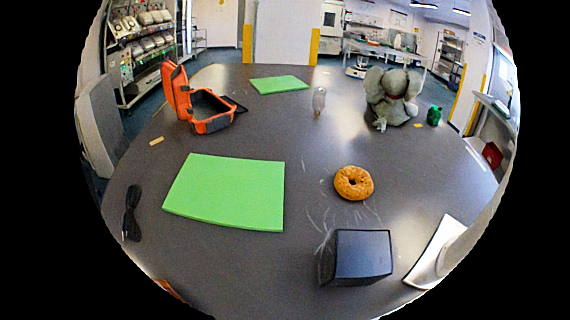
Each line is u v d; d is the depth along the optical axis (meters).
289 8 1.128
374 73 0.611
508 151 1.016
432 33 6.131
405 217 0.297
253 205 0.309
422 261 0.185
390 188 0.372
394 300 0.125
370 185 0.348
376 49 3.175
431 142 0.541
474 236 0.105
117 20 1.506
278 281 0.192
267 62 1.284
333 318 0.118
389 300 0.130
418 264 0.182
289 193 0.355
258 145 0.481
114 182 0.259
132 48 1.977
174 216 0.258
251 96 0.746
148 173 0.329
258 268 0.209
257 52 1.243
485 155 1.376
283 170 0.397
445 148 0.509
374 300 0.142
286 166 0.423
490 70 1.522
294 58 1.292
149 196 0.276
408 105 0.579
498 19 1.165
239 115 0.607
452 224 0.239
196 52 4.703
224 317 0.092
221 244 0.236
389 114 0.612
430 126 0.642
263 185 0.355
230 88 0.805
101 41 1.400
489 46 1.348
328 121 0.620
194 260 0.193
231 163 0.398
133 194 0.259
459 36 4.600
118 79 1.678
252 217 0.286
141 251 0.150
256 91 0.795
